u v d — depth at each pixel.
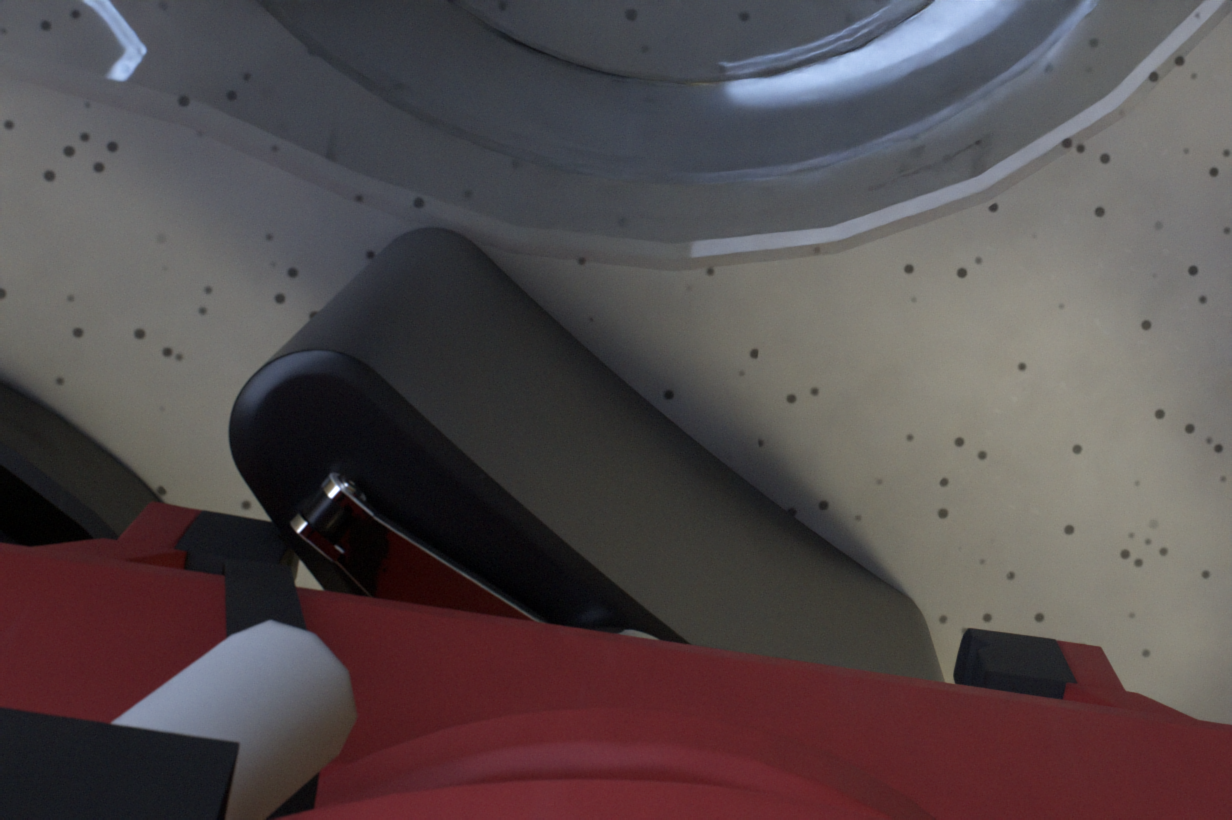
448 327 0.261
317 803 0.130
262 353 0.312
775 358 0.322
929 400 0.326
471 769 0.129
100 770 0.084
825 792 0.133
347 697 0.120
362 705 0.165
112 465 0.307
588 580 0.227
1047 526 0.331
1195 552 0.335
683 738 0.133
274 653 0.117
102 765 0.085
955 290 0.325
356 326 0.235
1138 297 0.329
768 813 0.092
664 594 0.238
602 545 0.236
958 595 0.330
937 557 0.329
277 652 0.117
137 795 0.083
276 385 0.220
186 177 0.308
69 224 0.306
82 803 0.081
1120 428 0.331
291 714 0.115
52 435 0.300
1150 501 0.333
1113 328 0.329
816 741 0.176
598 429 0.280
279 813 0.124
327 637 0.176
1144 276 0.329
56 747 0.085
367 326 0.236
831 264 0.322
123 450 0.311
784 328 0.322
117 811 0.081
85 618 0.170
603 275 0.318
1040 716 0.192
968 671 0.243
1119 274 0.328
